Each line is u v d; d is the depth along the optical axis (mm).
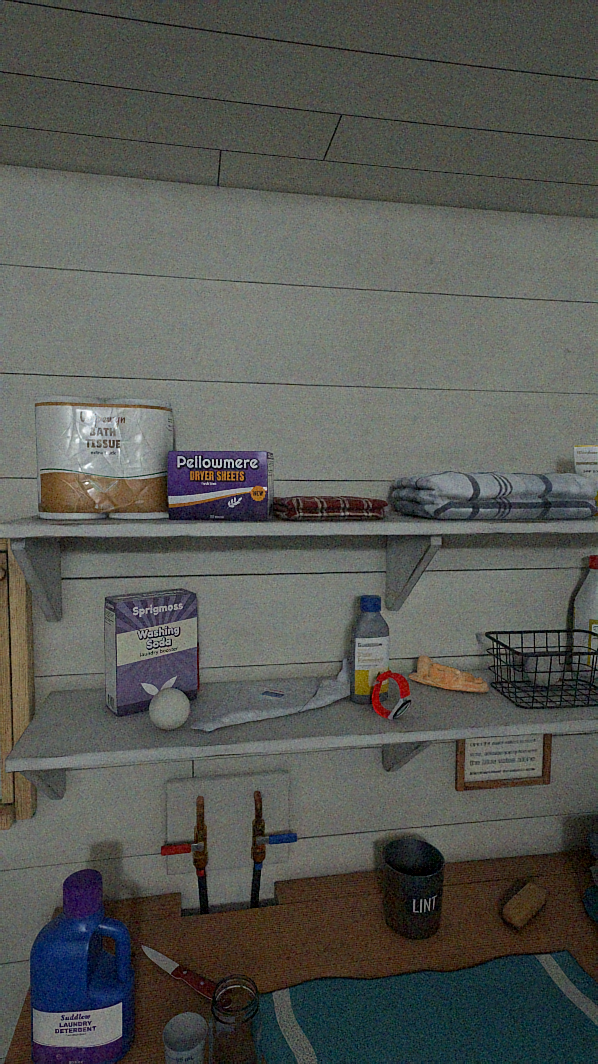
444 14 766
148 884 1307
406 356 1299
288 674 1317
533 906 1233
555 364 1359
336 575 1317
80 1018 921
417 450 1323
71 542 1215
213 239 1210
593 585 1329
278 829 1325
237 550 1274
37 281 1161
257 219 1221
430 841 1414
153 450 1011
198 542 1259
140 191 1180
